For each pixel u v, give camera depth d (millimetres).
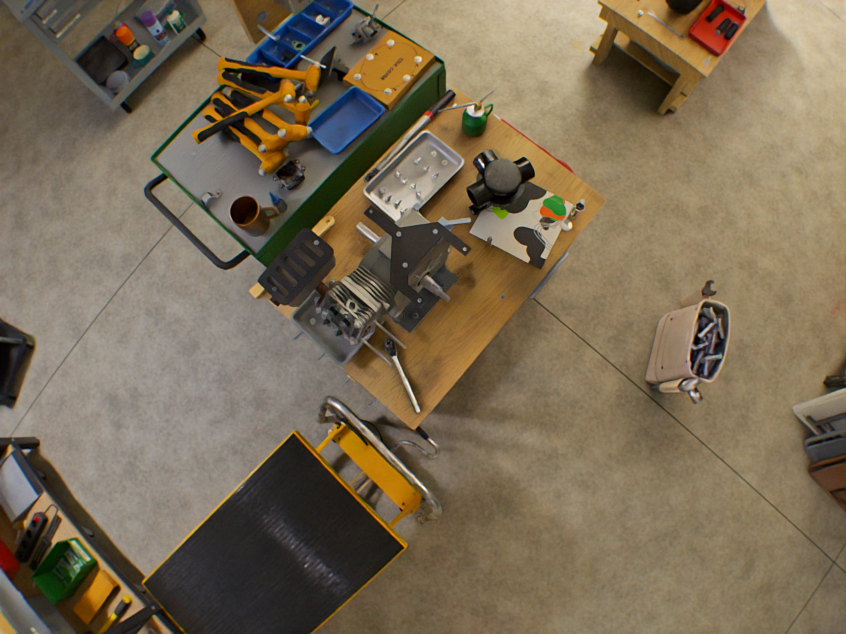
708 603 1904
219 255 2176
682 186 2214
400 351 1295
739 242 2169
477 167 1262
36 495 1781
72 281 2166
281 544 1371
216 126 1274
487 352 2096
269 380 2083
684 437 2028
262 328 2120
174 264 2172
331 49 1344
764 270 2146
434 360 1291
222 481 2014
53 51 1664
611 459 2018
